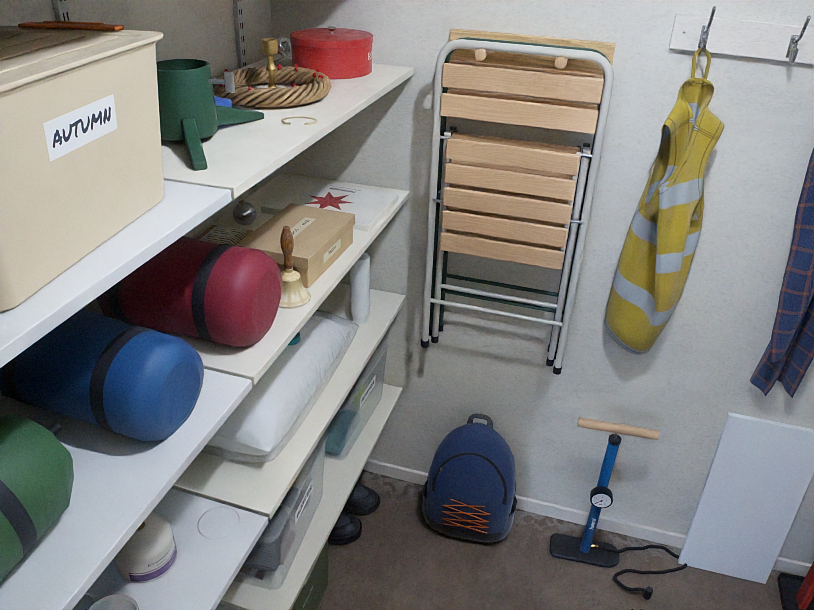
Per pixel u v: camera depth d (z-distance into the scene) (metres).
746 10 1.418
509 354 2.054
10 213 0.619
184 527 1.260
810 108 1.472
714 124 1.463
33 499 0.759
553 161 1.542
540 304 1.804
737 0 1.414
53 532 0.829
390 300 2.010
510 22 1.585
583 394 2.043
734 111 1.527
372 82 1.529
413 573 2.108
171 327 1.174
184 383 0.980
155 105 0.830
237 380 1.112
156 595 1.130
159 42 1.345
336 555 2.159
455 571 2.118
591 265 1.828
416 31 1.663
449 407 2.232
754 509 1.994
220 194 0.923
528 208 1.618
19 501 0.741
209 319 1.125
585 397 2.046
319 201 1.735
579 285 1.869
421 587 2.064
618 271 1.734
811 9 1.377
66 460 0.822
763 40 1.421
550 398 2.088
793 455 1.889
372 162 1.879
